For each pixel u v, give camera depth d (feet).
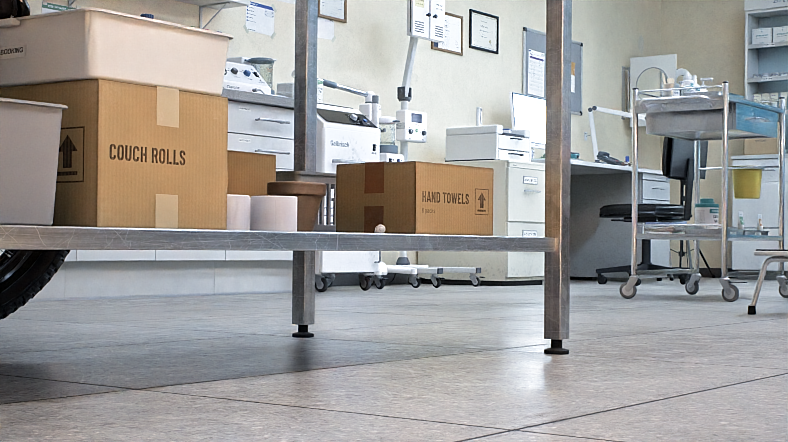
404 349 8.959
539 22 28.624
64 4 18.101
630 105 31.720
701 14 32.969
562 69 8.682
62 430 4.930
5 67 6.524
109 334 10.166
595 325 11.949
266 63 19.756
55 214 6.310
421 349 8.973
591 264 28.338
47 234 5.324
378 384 6.676
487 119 26.907
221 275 18.315
